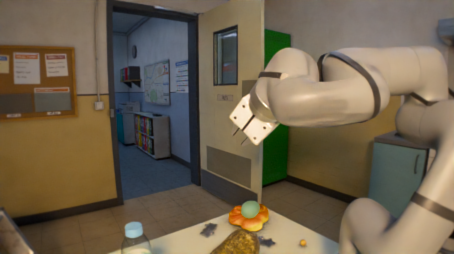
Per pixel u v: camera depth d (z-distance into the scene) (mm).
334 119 326
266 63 2781
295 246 723
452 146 257
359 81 305
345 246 401
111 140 2407
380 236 304
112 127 2396
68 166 2181
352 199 2505
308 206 2513
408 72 326
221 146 2619
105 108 2340
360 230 349
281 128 3060
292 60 337
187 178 3380
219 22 2458
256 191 2245
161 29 4306
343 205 2499
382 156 1672
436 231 257
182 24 3627
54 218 2131
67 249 1711
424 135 322
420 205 266
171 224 2178
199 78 2846
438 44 1758
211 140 2761
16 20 1790
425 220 261
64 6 2006
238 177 2437
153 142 4391
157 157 4225
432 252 264
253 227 806
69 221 2127
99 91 2289
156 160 4243
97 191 2366
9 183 1879
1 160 1830
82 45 2147
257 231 814
